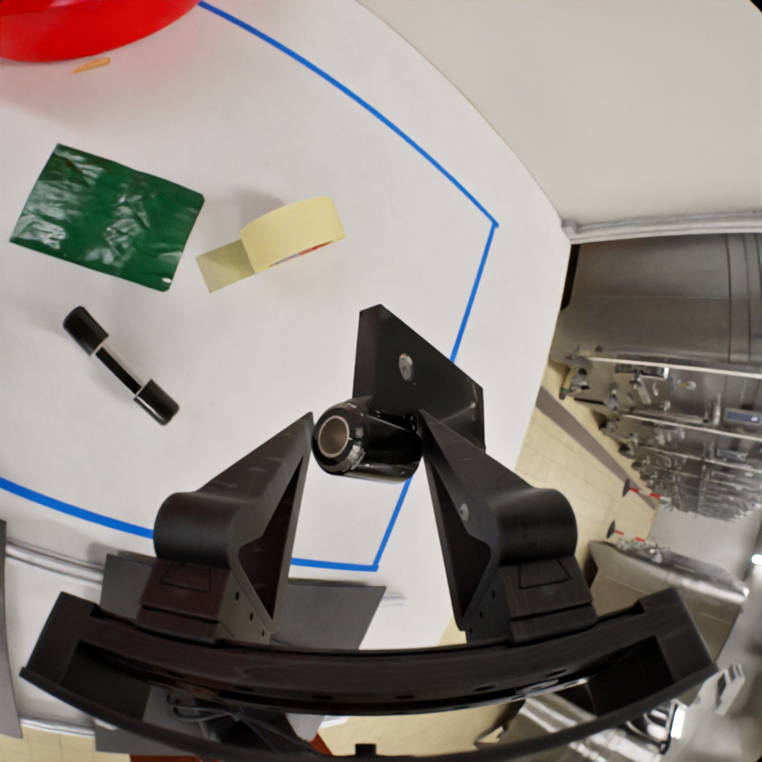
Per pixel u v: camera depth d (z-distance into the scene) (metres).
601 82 0.344
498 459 0.632
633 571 3.083
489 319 0.569
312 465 0.413
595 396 2.398
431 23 0.360
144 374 0.296
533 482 2.498
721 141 0.302
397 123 0.421
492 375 0.589
